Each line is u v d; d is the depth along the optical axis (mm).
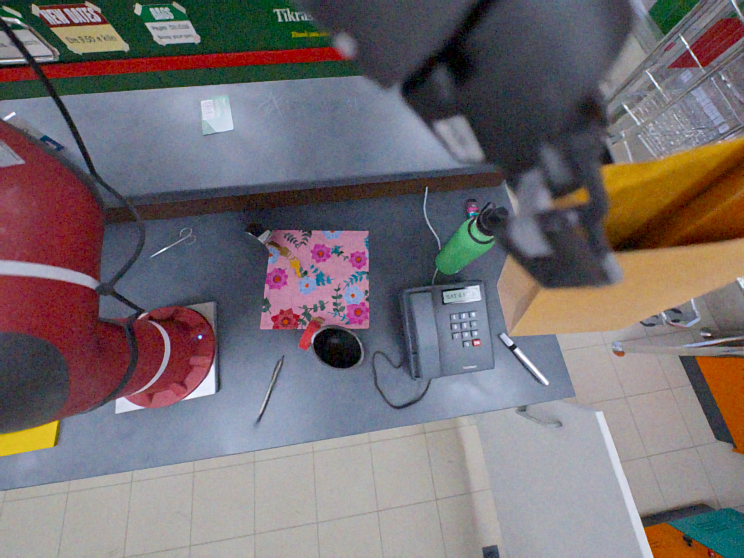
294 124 424
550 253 105
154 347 407
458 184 649
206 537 1101
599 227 117
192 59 1209
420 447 1237
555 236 90
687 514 1161
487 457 1027
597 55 73
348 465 1203
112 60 1171
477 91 81
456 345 516
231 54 1214
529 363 534
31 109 413
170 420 491
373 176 405
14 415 213
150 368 399
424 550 1118
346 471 1195
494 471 979
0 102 415
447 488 1191
